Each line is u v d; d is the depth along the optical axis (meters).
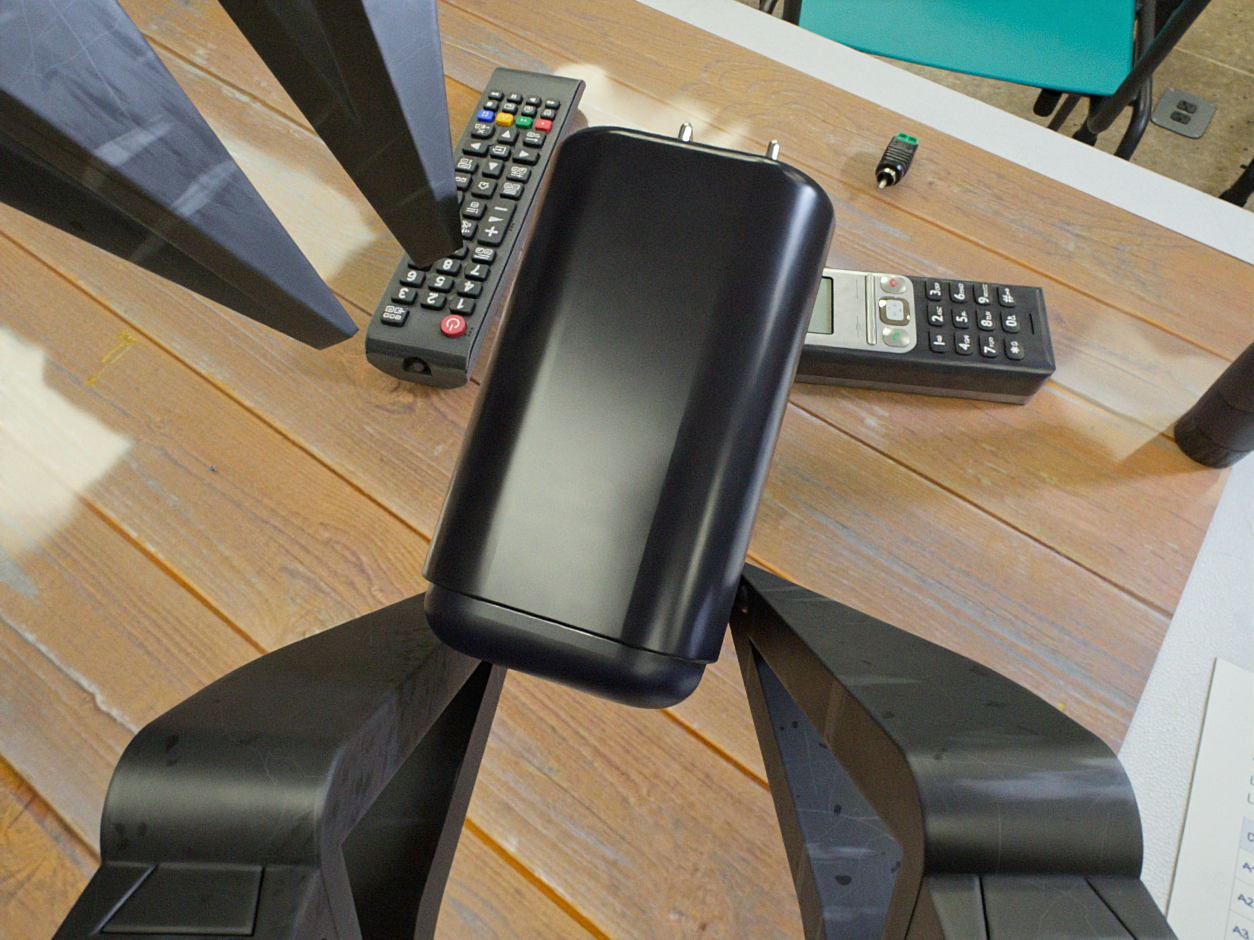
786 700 0.119
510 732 0.265
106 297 0.355
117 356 0.339
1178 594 0.288
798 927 0.238
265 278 0.079
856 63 0.437
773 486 0.309
